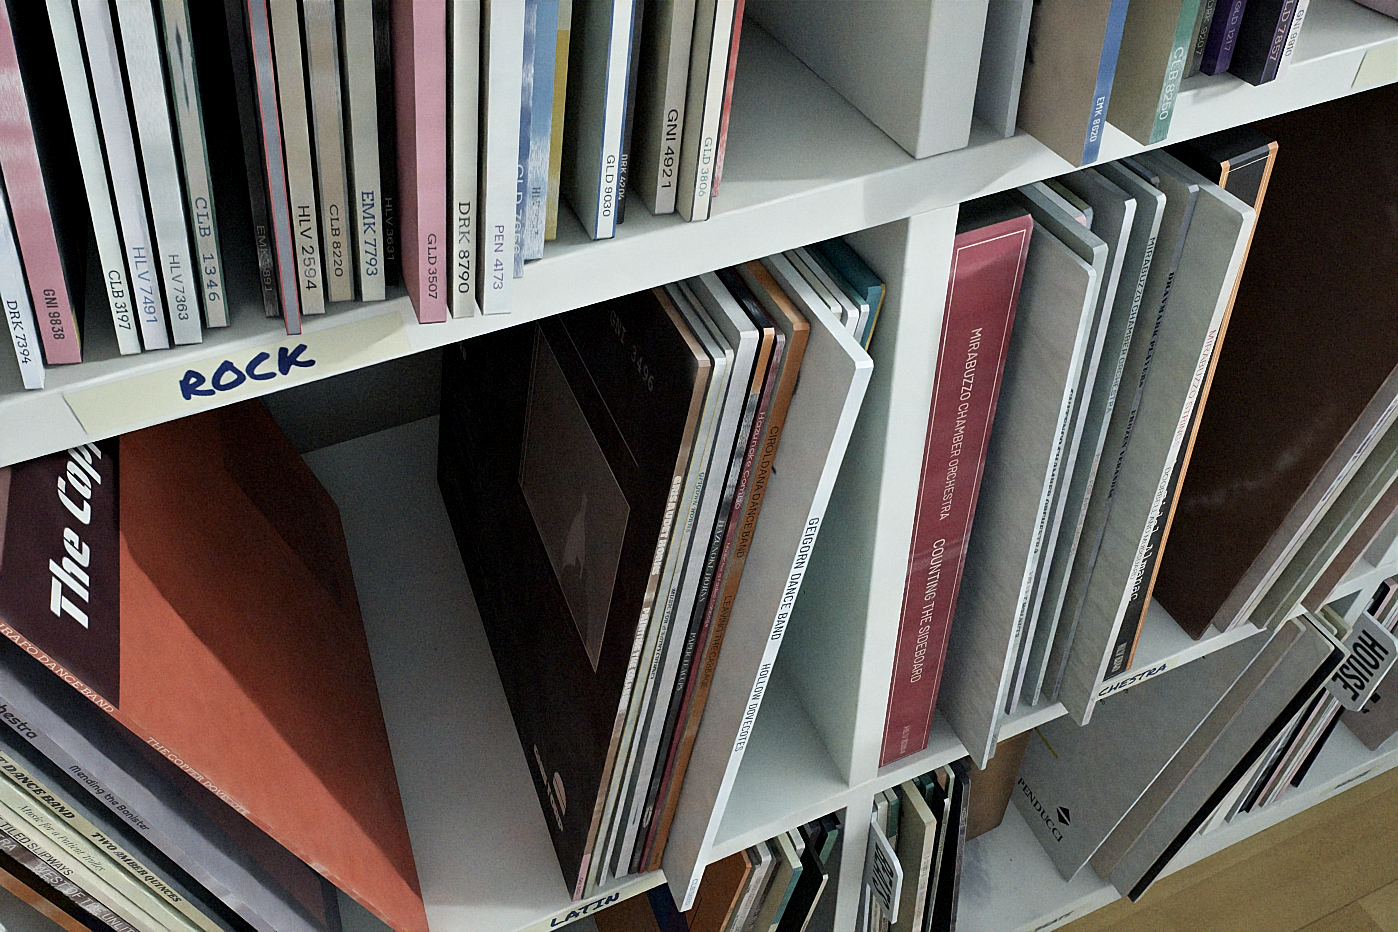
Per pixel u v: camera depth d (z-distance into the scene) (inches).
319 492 25.81
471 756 21.81
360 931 19.34
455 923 19.36
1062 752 32.64
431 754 21.89
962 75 10.52
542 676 19.60
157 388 9.33
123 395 9.25
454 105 8.03
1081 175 13.52
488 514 22.34
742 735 15.70
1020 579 16.49
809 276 12.63
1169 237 13.70
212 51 14.01
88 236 10.77
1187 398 14.81
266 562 19.45
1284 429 20.21
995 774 30.99
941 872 27.38
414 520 26.71
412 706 22.75
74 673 11.43
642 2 8.97
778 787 20.97
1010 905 32.69
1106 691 22.56
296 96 8.19
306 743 17.33
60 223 8.65
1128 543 17.47
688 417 12.22
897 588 16.54
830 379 11.80
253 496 20.46
